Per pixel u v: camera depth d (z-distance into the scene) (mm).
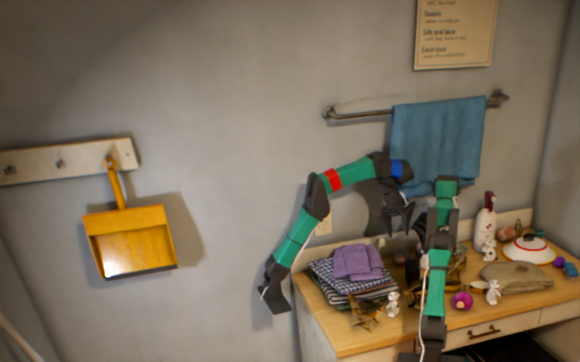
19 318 1577
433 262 1518
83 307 1836
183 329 2031
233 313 2073
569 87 1962
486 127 2023
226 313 2061
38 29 1373
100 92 1501
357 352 1676
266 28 1564
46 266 1713
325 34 1632
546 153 2161
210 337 2096
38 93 1449
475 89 1918
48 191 1593
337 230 2036
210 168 1730
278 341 2232
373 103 1809
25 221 1616
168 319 1983
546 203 2234
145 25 1452
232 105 1648
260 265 1998
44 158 1509
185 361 2116
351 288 1769
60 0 1357
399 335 1704
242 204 1839
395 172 1736
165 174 1689
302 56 1643
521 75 1955
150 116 1581
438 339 1515
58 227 1660
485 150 2079
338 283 1794
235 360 2205
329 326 1745
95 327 1894
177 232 1809
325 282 1894
